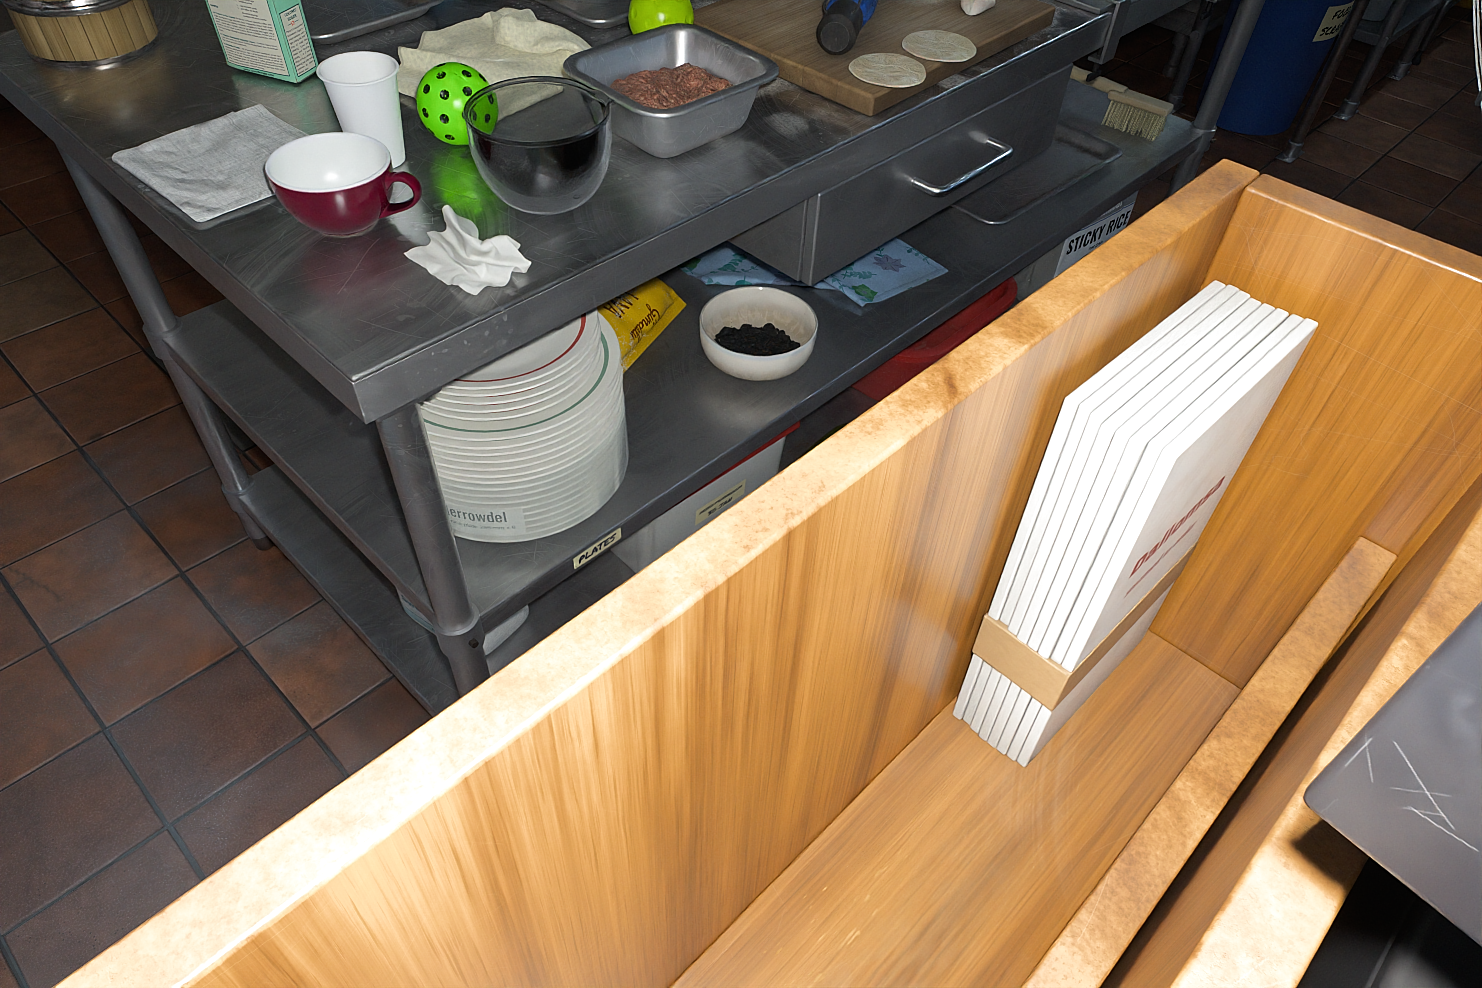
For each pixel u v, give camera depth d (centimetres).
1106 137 187.8
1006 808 50.4
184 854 132.8
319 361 76.7
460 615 102.1
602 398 105.2
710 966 44.6
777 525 27.7
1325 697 34.5
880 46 112.9
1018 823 49.9
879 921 46.3
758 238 114.1
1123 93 187.1
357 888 21.5
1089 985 32.1
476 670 109.3
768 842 43.3
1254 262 43.5
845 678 38.8
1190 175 196.8
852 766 46.9
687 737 30.4
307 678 151.8
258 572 165.4
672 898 37.7
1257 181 42.4
